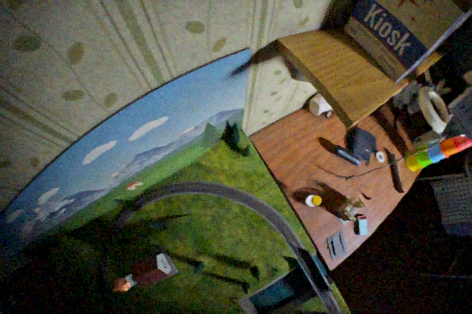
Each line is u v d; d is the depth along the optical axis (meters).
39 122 0.148
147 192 0.554
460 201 0.539
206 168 0.577
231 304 0.461
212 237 0.520
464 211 0.517
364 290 1.106
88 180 0.316
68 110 0.171
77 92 0.161
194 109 0.337
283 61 0.347
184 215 0.537
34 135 0.154
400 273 1.118
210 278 0.485
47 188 0.240
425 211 1.273
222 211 0.542
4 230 0.206
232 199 0.551
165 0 0.133
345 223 0.571
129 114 0.247
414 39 0.170
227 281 0.483
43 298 0.404
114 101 0.213
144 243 0.477
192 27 0.182
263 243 0.515
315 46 0.269
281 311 0.465
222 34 0.215
